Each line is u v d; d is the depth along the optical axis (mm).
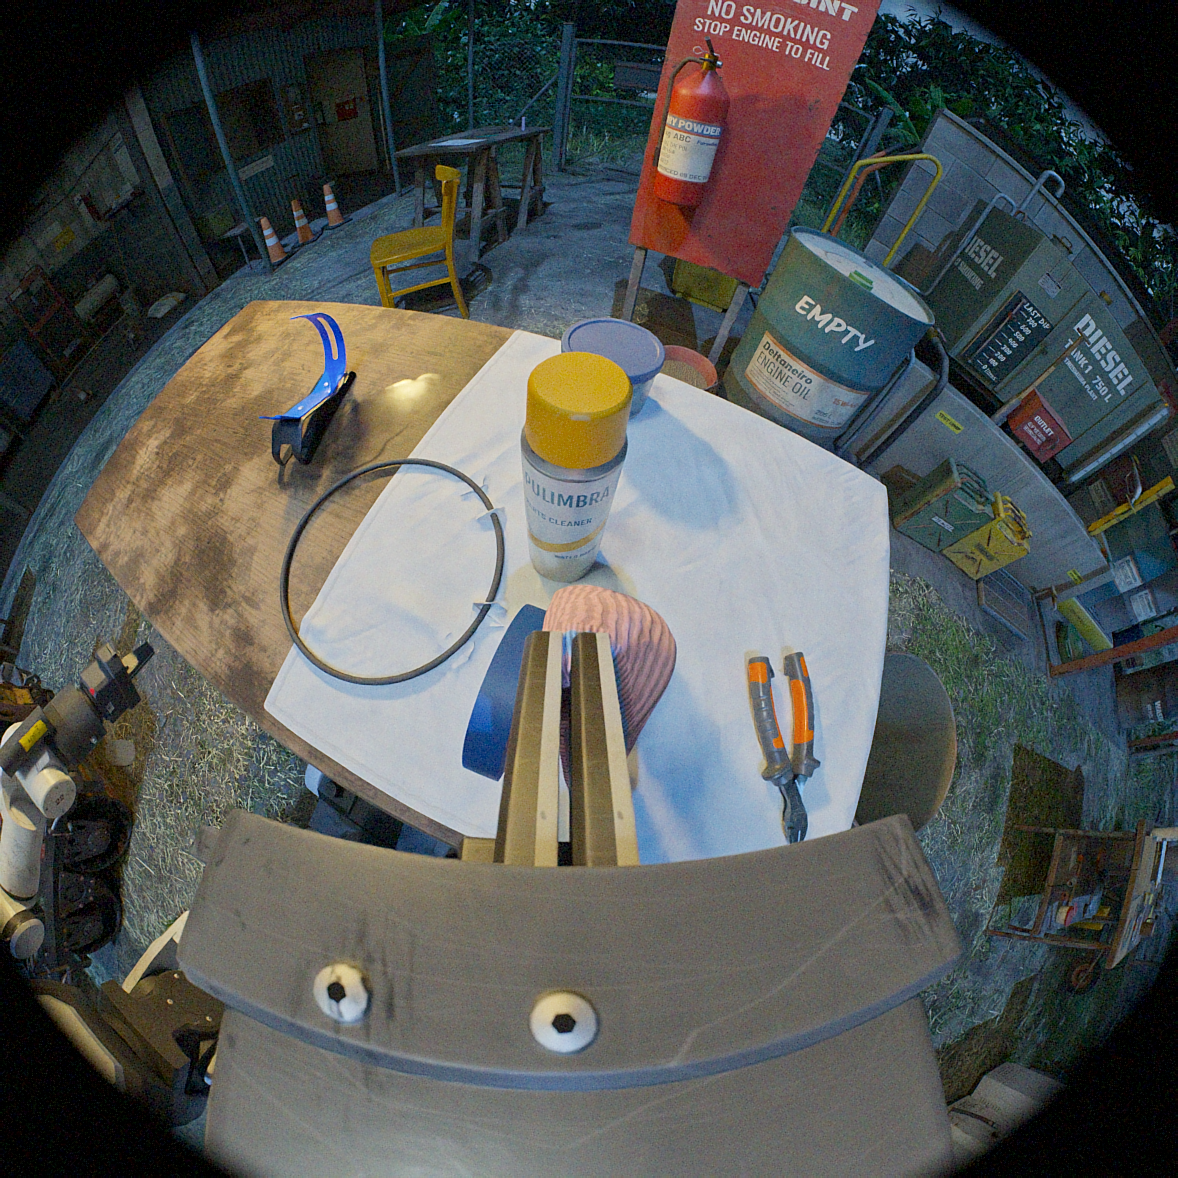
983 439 1139
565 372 182
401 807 282
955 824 1087
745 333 1221
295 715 293
